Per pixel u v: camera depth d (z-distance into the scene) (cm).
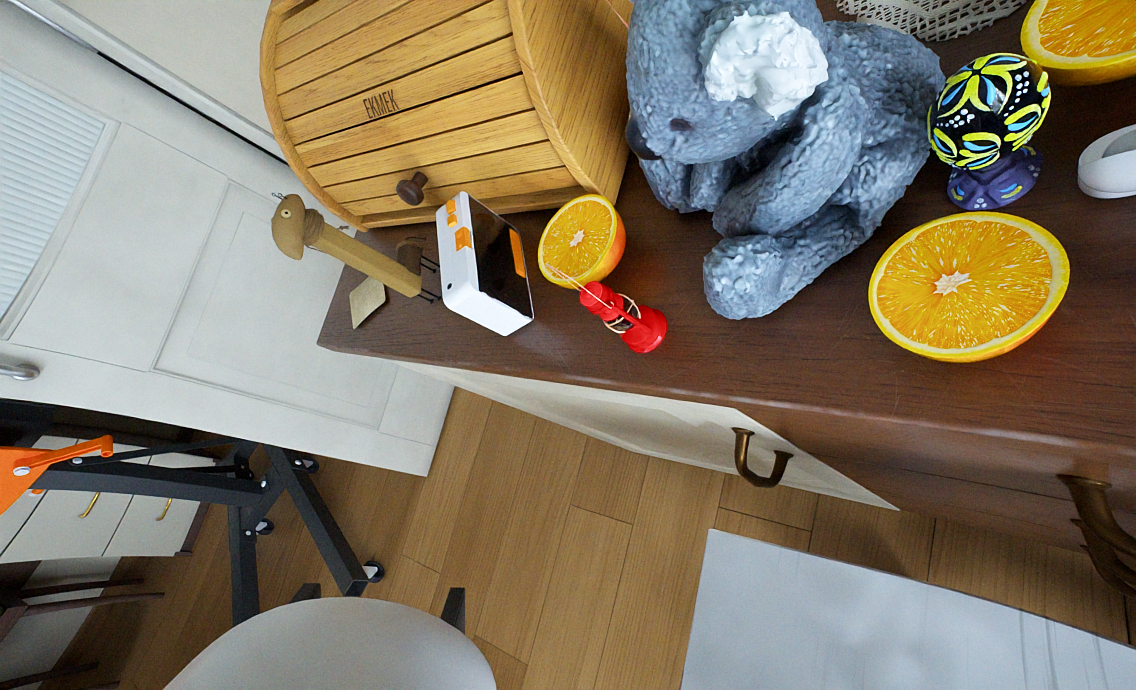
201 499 203.1
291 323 152.4
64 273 120.4
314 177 70.5
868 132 33.5
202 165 135.4
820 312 38.0
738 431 57.6
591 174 48.6
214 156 137.0
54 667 282.3
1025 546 96.9
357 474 210.2
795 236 37.7
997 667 38.3
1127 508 45.8
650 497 138.3
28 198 118.7
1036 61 31.6
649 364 44.6
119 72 125.5
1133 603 90.6
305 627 13.4
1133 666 36.1
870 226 36.4
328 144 64.5
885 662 41.3
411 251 61.4
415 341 63.7
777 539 118.8
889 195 35.2
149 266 129.2
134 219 127.1
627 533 139.1
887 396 34.1
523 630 148.2
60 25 118.1
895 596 42.1
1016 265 28.9
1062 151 33.2
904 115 33.0
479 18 45.4
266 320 147.8
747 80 26.5
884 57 33.2
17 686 262.1
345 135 61.8
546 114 44.7
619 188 52.3
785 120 33.1
